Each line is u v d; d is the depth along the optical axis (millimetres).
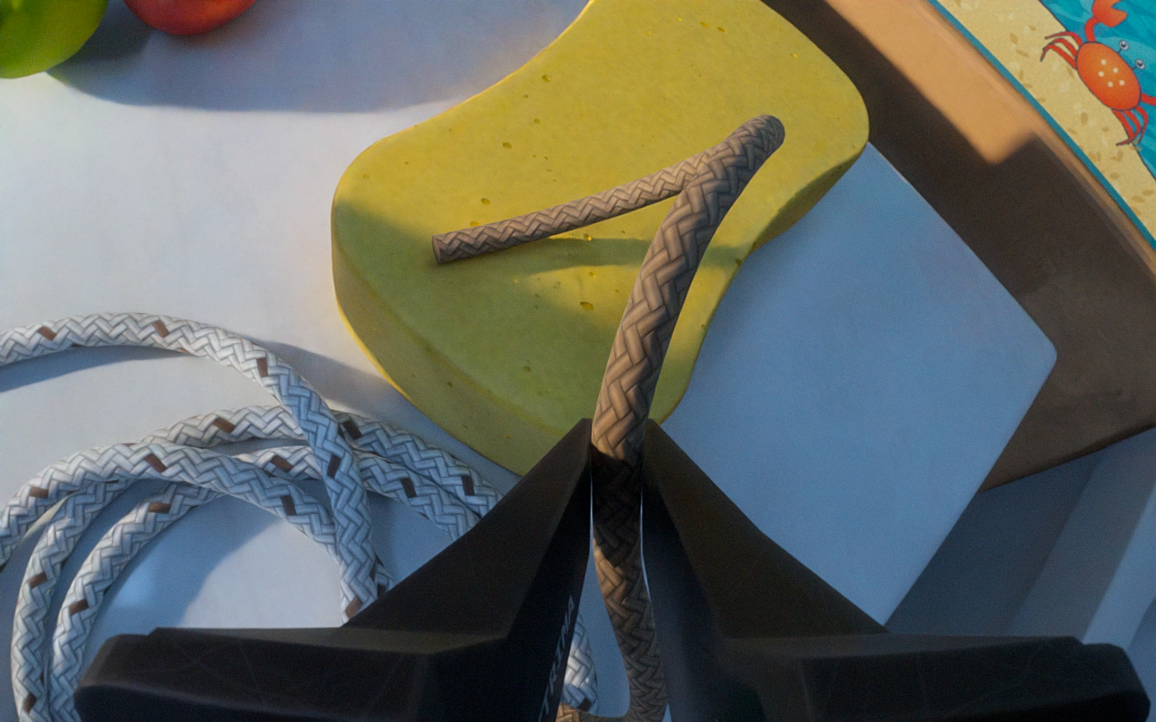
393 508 232
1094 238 427
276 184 261
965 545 571
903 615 557
